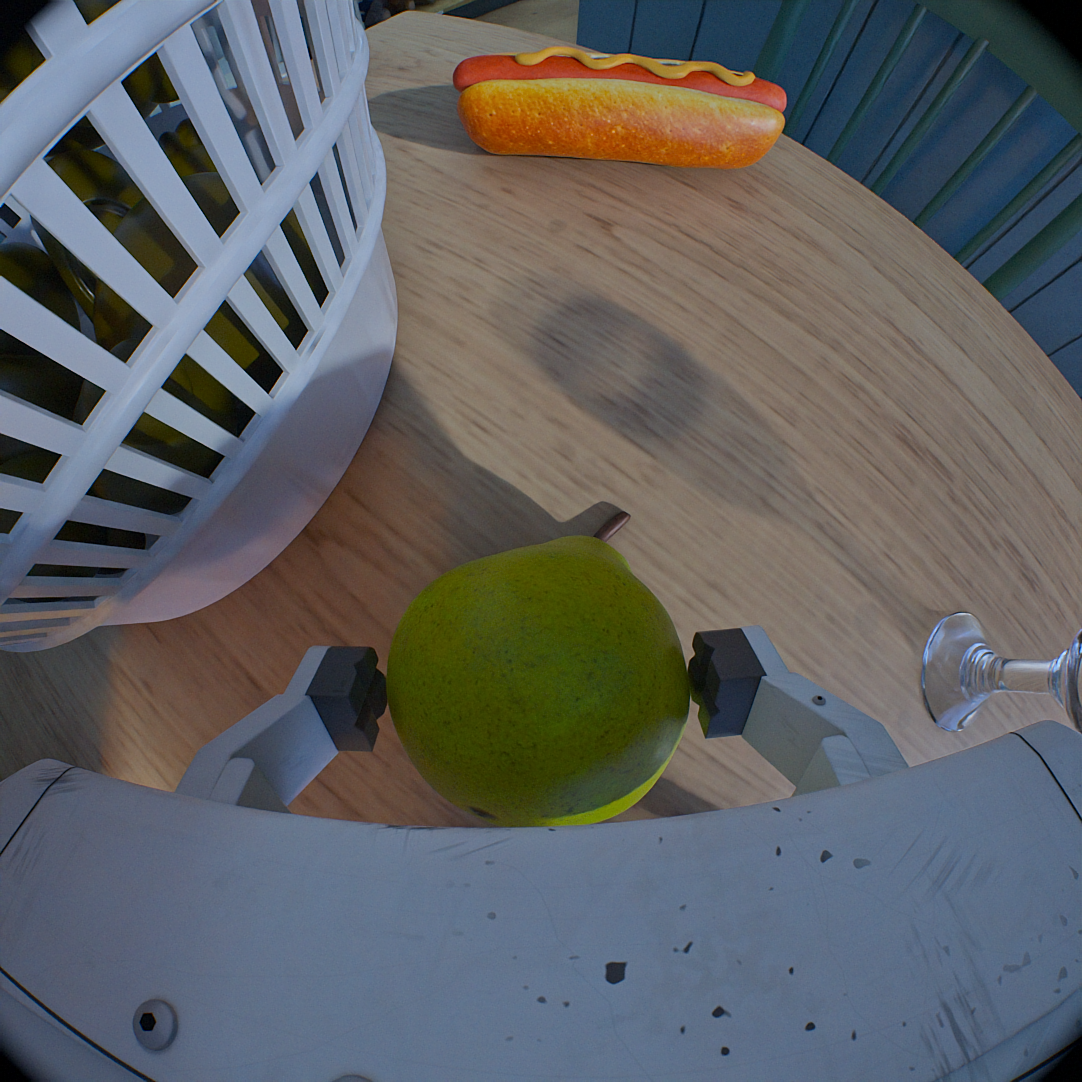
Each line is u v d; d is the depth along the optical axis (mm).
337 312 94
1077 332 356
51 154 74
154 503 86
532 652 76
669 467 152
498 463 152
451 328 161
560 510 150
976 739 136
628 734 76
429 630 84
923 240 176
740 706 84
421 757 84
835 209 176
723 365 159
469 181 174
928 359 163
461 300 163
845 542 149
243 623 143
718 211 173
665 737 82
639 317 162
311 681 85
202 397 86
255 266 83
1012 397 161
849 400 158
